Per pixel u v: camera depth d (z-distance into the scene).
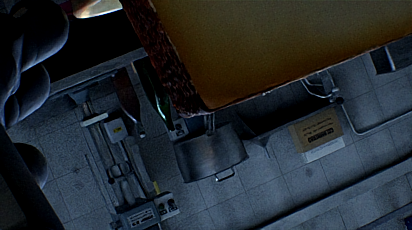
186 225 4.604
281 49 0.191
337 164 4.821
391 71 4.453
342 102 4.491
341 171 4.826
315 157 4.657
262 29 0.190
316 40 0.194
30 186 0.138
